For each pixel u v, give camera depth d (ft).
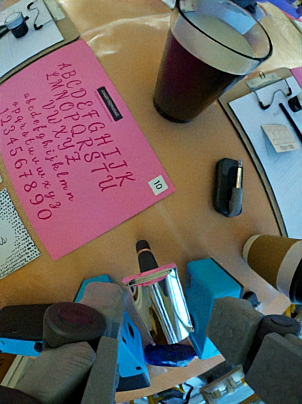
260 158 0.634
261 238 0.561
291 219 0.670
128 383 0.426
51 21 0.485
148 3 0.584
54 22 0.488
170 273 0.214
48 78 0.510
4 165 0.488
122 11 0.562
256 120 0.636
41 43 0.484
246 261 0.598
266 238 0.539
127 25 0.566
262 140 0.639
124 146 0.559
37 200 0.508
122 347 0.352
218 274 0.458
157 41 0.588
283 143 0.613
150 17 0.584
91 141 0.542
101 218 0.545
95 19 0.541
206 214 0.609
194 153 0.604
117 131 0.556
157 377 0.572
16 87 0.486
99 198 0.545
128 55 0.567
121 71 0.563
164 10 0.597
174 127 0.593
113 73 0.558
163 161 0.585
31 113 0.502
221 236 0.620
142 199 0.568
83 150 0.537
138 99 0.573
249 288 0.649
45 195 0.514
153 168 0.574
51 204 0.517
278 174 0.653
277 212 0.660
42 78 0.506
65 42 0.511
